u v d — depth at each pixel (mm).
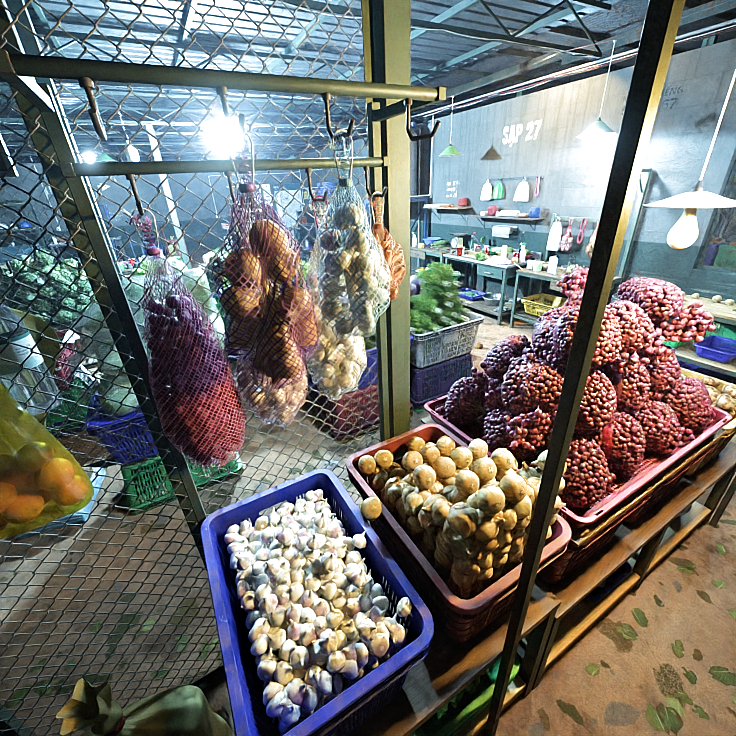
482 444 1088
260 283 595
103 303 822
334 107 7379
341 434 2708
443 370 3059
